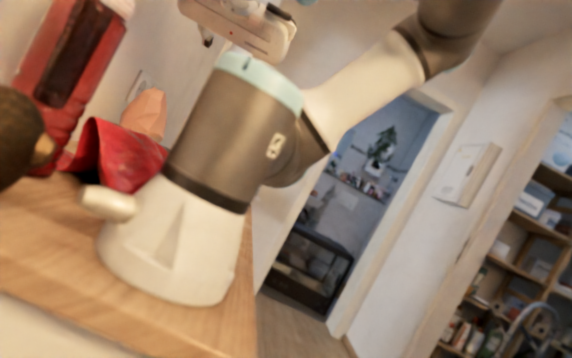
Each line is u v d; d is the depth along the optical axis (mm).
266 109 314
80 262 289
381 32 2849
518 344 2485
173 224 309
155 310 277
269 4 596
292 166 420
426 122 4838
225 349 275
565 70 2185
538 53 2507
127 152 455
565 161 2514
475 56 2915
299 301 3301
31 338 277
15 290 253
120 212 305
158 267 295
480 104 2852
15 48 487
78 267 280
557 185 2651
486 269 2719
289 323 2749
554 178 2549
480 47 2913
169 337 263
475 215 2245
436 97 2899
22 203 338
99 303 257
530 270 2735
